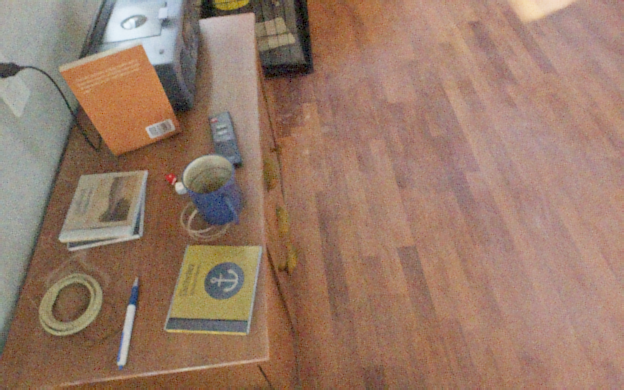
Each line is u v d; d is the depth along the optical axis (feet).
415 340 4.405
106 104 2.608
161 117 2.834
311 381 4.265
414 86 6.684
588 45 6.874
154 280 2.318
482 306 4.549
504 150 5.764
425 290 4.709
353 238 5.176
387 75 6.901
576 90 6.302
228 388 2.471
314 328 4.573
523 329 4.370
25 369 2.094
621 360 4.116
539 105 6.192
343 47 7.449
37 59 2.889
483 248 4.943
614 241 4.841
